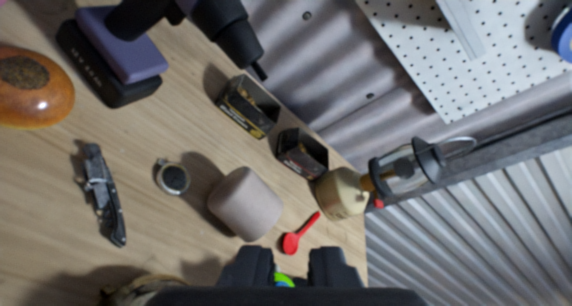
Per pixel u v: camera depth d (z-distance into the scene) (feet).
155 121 1.414
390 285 4.526
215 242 1.385
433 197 2.774
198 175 1.467
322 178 2.145
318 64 2.092
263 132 1.841
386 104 2.238
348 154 2.680
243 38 0.977
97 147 1.133
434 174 1.740
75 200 1.049
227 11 0.944
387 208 2.991
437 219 3.099
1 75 0.929
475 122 2.292
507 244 3.248
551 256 3.413
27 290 0.871
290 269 1.659
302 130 2.033
